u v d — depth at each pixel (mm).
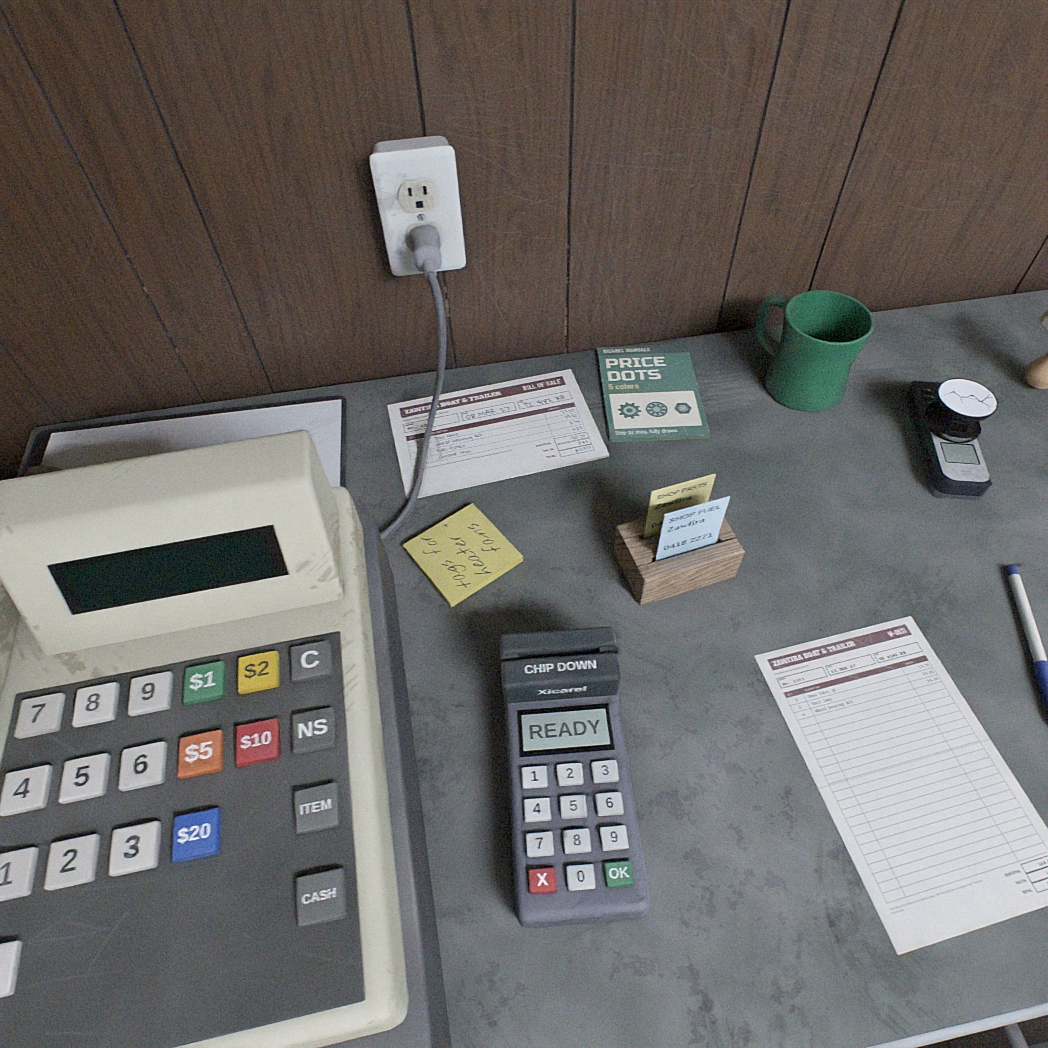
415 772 505
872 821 500
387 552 646
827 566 627
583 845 460
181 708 401
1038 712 544
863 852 488
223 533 407
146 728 394
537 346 810
